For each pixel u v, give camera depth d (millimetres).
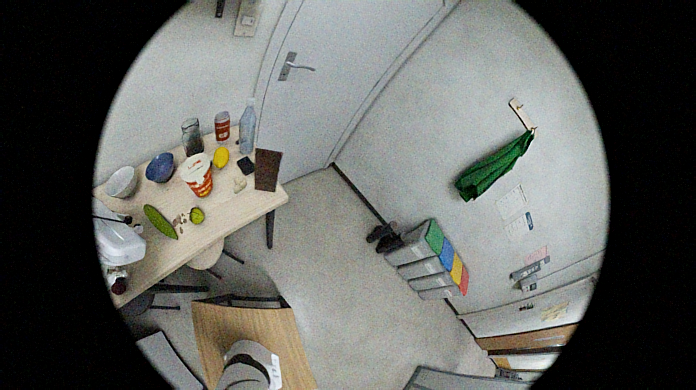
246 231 884
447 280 993
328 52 422
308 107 714
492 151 657
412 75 762
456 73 550
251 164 400
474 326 1190
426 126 923
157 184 162
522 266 621
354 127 1290
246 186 373
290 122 723
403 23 341
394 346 844
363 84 796
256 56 250
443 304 1392
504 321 774
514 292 688
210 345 128
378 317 991
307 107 708
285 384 158
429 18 300
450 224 1112
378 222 1593
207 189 265
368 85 834
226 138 374
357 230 1402
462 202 974
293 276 904
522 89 266
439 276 1040
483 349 1066
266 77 361
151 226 120
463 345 1060
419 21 328
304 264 995
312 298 875
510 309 715
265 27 162
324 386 414
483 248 936
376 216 1615
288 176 1222
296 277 911
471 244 1018
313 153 1213
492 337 910
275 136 730
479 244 959
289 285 852
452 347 991
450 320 1279
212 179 311
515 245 676
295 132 831
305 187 1364
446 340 1046
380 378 571
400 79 836
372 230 1493
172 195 198
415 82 784
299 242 1069
